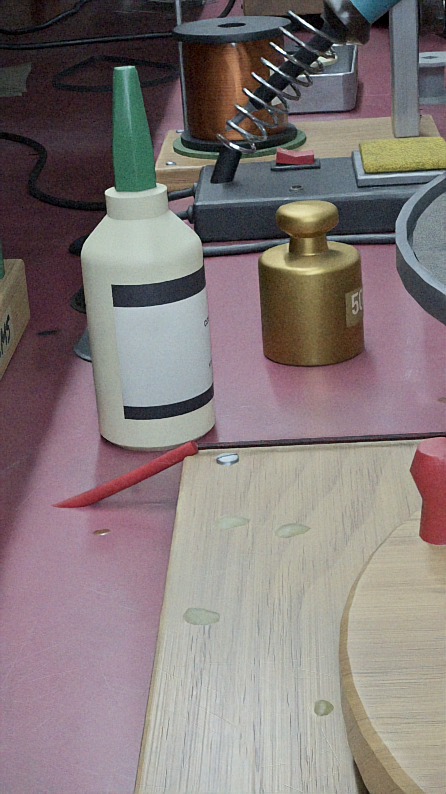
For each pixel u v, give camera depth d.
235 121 0.818
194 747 0.351
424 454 0.368
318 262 0.612
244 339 0.660
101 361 0.547
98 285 0.534
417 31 0.913
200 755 0.348
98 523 0.502
